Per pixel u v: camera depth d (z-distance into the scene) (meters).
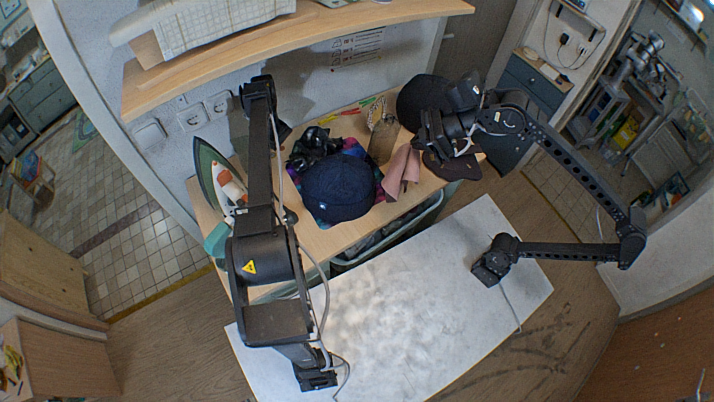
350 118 0.971
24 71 1.479
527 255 0.660
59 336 0.774
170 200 0.825
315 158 0.825
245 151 0.873
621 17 0.790
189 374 1.169
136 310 1.306
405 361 0.700
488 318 0.767
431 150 0.559
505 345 1.344
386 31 0.840
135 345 1.193
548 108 1.357
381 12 0.548
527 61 1.326
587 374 1.163
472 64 1.550
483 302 0.795
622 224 0.389
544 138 0.423
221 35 0.409
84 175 1.783
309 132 0.890
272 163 0.853
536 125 0.404
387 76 1.028
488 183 1.946
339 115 0.976
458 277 0.839
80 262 1.393
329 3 0.551
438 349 0.718
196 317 1.351
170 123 0.643
